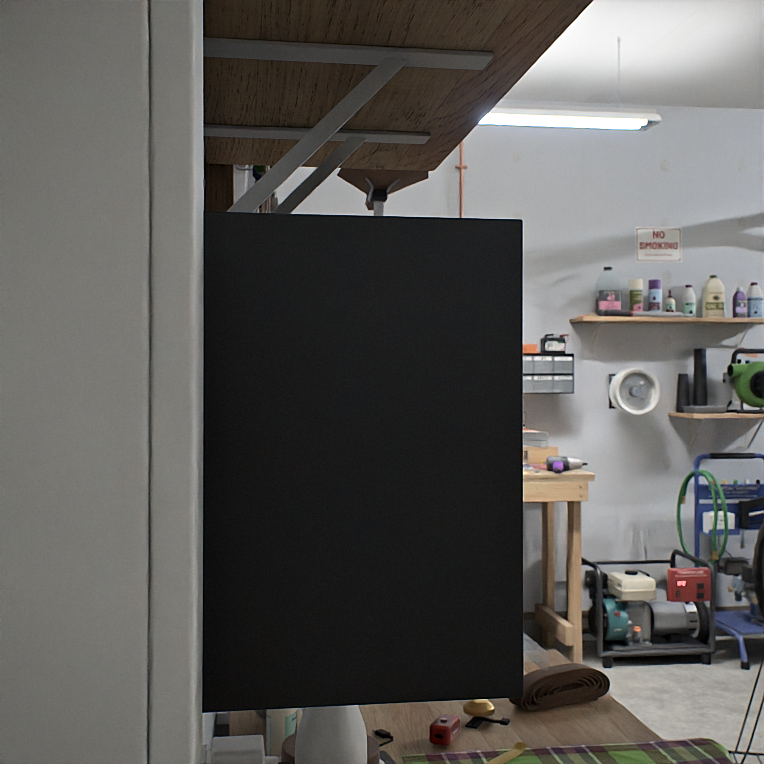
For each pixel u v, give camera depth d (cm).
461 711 136.7
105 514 30.1
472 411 45.1
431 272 44.8
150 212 30.9
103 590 30.0
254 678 43.6
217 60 57.0
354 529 44.3
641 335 511.2
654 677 441.9
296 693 43.8
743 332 519.4
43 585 29.8
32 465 29.8
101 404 30.1
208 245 43.4
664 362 512.9
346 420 44.2
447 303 44.9
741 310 504.1
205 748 70.7
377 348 44.5
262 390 43.7
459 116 68.8
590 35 409.8
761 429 520.4
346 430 44.2
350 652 44.2
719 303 505.9
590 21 394.1
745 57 438.8
